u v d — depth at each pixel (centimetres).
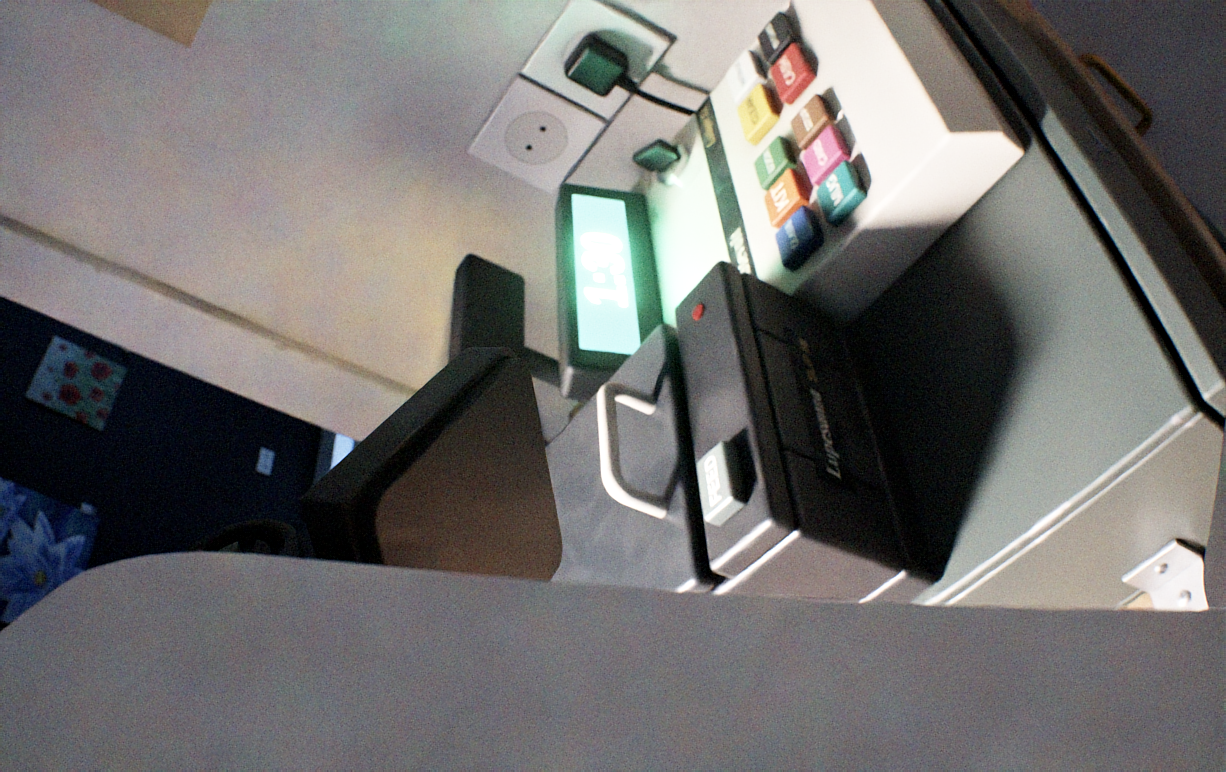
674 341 50.0
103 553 487.4
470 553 11.1
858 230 49.1
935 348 47.3
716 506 39.4
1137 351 36.6
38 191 81.7
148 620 5.5
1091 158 43.2
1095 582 41.6
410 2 72.8
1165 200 49.6
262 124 79.4
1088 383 38.4
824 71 56.9
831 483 41.3
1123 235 39.6
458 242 89.5
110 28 71.5
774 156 56.7
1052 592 41.8
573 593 5.3
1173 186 51.2
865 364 50.0
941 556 42.2
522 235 89.3
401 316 95.2
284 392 99.1
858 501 41.7
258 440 595.9
